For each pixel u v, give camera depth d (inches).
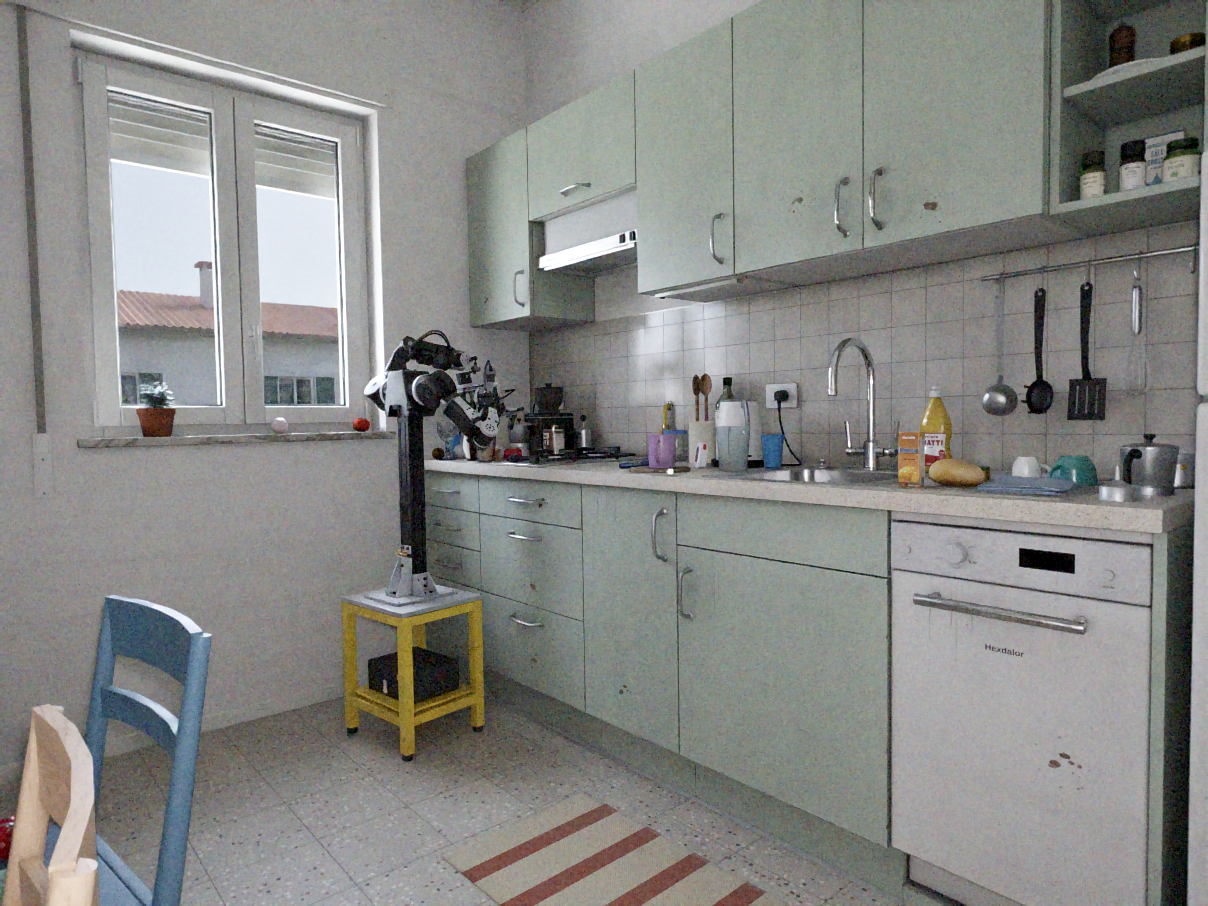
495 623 106.99
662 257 92.50
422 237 122.44
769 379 96.45
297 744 98.35
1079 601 50.87
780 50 78.32
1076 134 62.53
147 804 83.38
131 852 74.03
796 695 68.38
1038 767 53.26
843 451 88.80
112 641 47.32
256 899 66.38
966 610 54.30
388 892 67.06
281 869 70.79
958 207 65.19
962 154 64.75
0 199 87.60
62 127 91.25
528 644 100.88
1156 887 48.00
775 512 69.32
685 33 105.32
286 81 108.07
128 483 96.56
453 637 116.45
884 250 73.05
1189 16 62.29
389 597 98.57
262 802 83.40
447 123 124.90
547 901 65.21
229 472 104.34
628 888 66.82
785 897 65.45
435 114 123.44
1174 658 48.61
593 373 123.02
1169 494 53.69
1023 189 61.20
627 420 117.24
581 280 120.48
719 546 74.63
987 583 55.56
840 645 64.71
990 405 72.96
